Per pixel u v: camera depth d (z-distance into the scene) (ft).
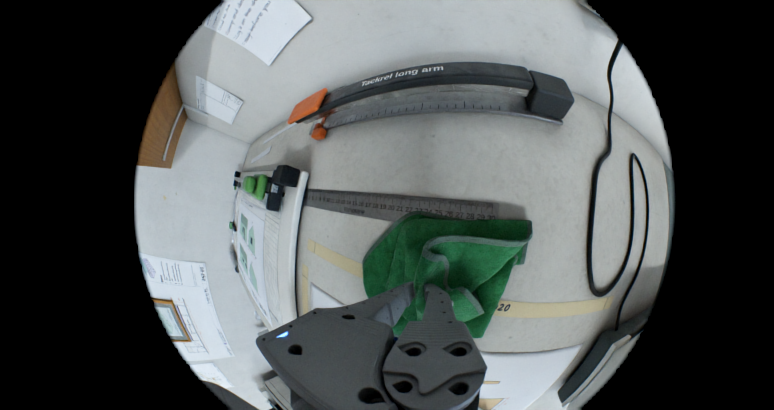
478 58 0.436
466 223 0.404
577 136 0.306
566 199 0.322
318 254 0.643
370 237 0.553
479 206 0.433
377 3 0.234
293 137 0.943
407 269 0.421
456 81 0.372
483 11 0.198
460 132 0.489
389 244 0.512
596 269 0.217
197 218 0.958
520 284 0.346
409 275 0.419
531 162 0.386
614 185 0.208
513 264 0.353
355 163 0.634
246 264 1.013
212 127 0.958
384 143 0.595
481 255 0.340
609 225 0.213
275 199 0.665
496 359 0.299
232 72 0.333
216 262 1.272
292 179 0.650
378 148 0.602
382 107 0.607
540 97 0.288
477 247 0.344
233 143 1.525
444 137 0.508
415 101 0.550
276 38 0.274
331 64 0.569
